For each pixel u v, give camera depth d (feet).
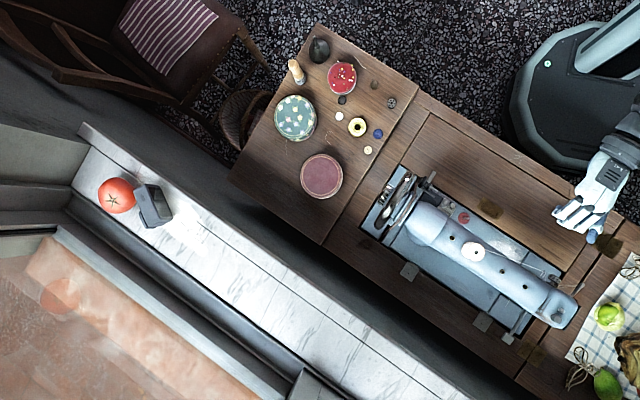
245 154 3.140
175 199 2.317
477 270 2.348
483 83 5.299
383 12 5.478
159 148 3.703
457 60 5.343
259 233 3.051
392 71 2.965
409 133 3.017
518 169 2.906
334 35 3.024
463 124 2.958
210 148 5.871
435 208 2.403
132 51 4.350
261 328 2.253
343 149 3.026
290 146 3.086
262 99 5.411
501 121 5.272
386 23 5.474
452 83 5.357
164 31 4.281
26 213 2.125
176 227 2.319
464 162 2.961
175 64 4.270
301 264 2.975
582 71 4.299
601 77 4.313
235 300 2.272
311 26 5.626
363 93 2.998
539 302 2.278
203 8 4.213
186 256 2.312
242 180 3.146
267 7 5.716
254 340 2.269
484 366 3.834
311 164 2.913
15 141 1.933
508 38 5.245
